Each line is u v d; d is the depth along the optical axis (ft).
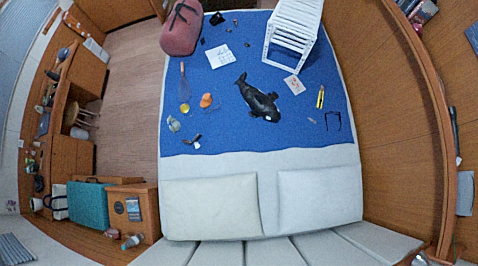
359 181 2.789
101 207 3.064
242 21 4.006
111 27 6.369
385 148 2.554
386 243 1.711
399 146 2.168
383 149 2.614
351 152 3.261
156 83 5.963
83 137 5.376
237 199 2.777
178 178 3.298
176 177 3.305
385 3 1.371
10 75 1.674
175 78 3.717
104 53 5.980
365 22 2.442
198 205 2.740
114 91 6.023
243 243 2.992
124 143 5.554
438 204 1.161
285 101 3.508
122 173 5.340
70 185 3.179
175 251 2.546
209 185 2.891
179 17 3.124
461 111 0.809
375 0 1.888
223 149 3.358
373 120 2.882
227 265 2.132
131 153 5.471
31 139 2.705
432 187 1.348
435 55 1.076
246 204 2.777
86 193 3.132
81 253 1.871
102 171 5.377
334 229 2.934
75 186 3.171
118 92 5.998
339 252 1.992
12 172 1.955
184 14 3.169
